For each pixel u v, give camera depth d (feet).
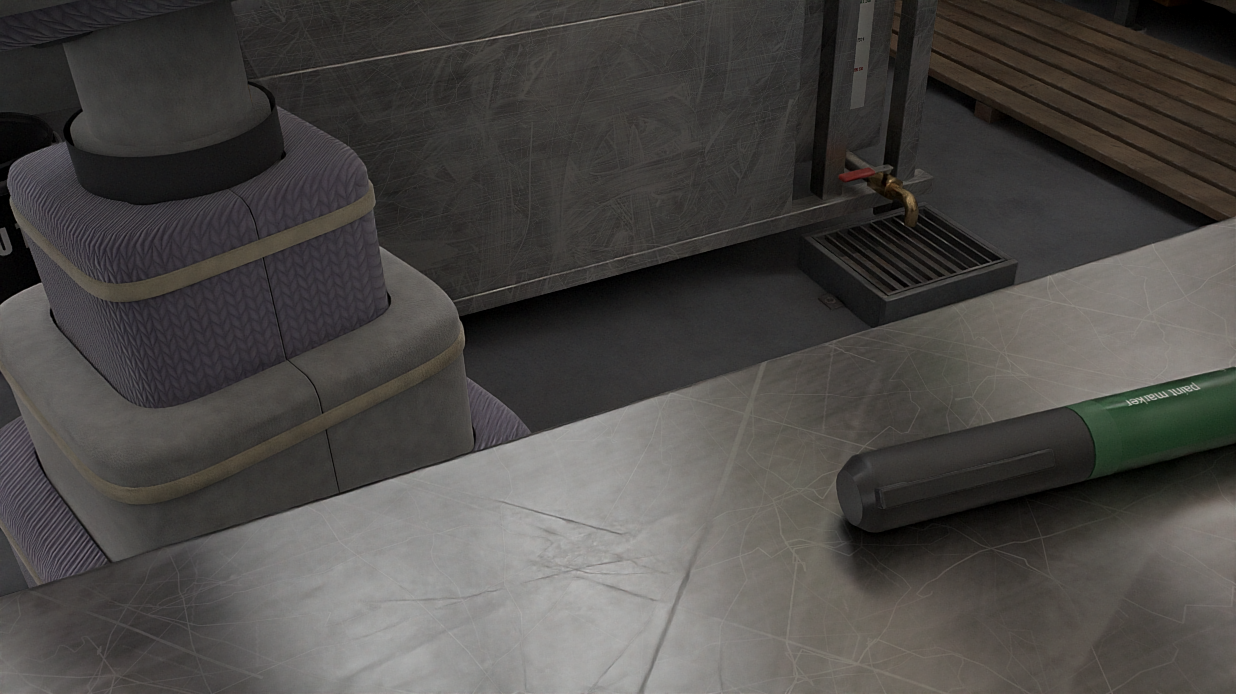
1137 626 0.627
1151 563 0.666
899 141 6.285
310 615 0.648
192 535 2.316
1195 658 0.608
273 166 2.374
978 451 0.683
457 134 5.038
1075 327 0.873
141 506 2.246
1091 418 0.704
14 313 2.616
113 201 2.256
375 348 2.468
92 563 2.504
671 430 0.780
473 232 5.326
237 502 2.346
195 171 2.237
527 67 5.022
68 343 2.506
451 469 0.752
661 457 0.757
